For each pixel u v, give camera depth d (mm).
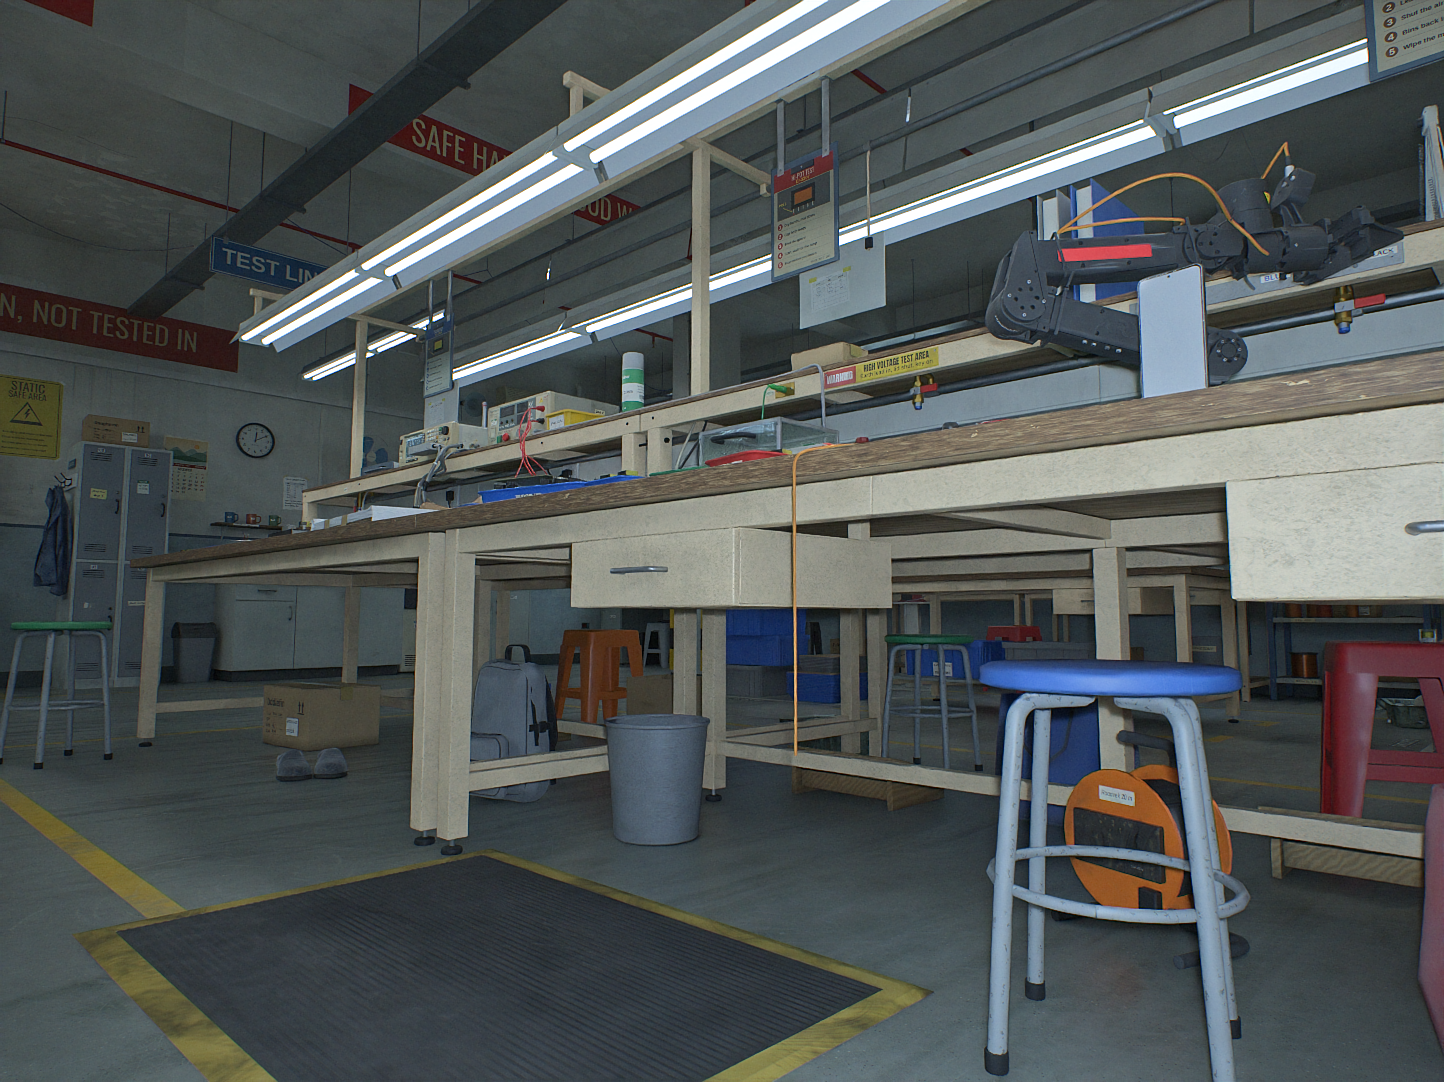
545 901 1654
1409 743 3780
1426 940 1071
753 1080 1019
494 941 1452
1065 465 1086
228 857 1974
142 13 4154
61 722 4494
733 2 4304
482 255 3713
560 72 4858
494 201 2802
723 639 2637
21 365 6828
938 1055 1085
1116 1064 1063
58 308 7013
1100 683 1000
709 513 1498
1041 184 2591
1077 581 4440
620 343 9662
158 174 5983
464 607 2048
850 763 2267
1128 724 1827
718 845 2083
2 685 6627
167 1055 1083
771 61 2032
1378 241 1179
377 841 2117
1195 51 2916
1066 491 1083
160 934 1481
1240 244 1172
